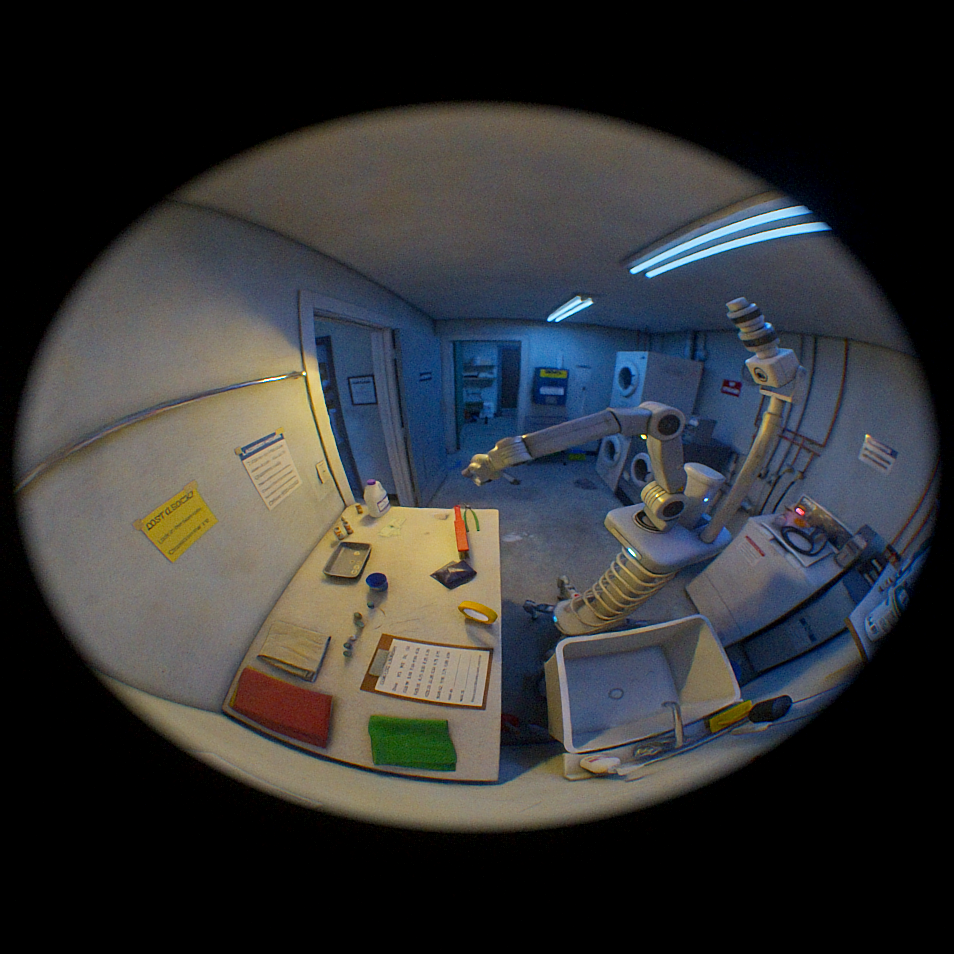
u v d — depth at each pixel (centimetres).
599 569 175.0
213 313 35.3
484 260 96.2
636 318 203.2
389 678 43.9
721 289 71.3
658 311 157.1
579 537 213.5
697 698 32.6
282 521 76.4
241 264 33.5
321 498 102.3
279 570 70.1
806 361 76.3
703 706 26.4
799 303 38.6
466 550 88.7
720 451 170.2
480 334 299.7
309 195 20.8
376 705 34.8
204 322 34.0
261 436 66.8
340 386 204.4
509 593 159.1
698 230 27.6
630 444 245.8
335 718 27.8
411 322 205.7
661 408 46.7
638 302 144.4
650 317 185.8
